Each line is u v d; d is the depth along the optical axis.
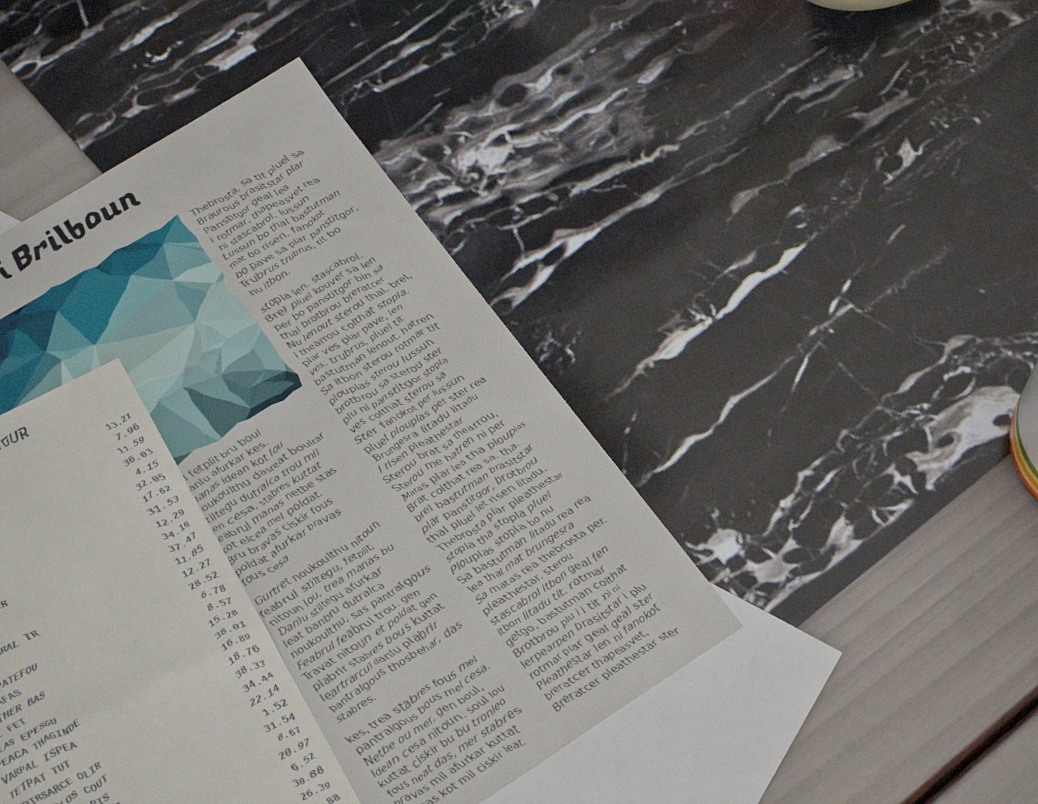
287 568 0.562
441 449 0.575
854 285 0.595
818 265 0.598
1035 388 0.539
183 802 0.535
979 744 0.541
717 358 0.586
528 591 0.556
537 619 0.553
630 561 0.559
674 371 0.585
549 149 0.617
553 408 0.580
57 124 0.629
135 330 0.595
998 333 0.587
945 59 0.627
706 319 0.591
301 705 0.545
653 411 0.580
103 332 0.595
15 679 0.551
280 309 0.596
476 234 0.606
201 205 0.612
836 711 0.542
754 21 0.635
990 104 0.619
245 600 0.558
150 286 0.601
